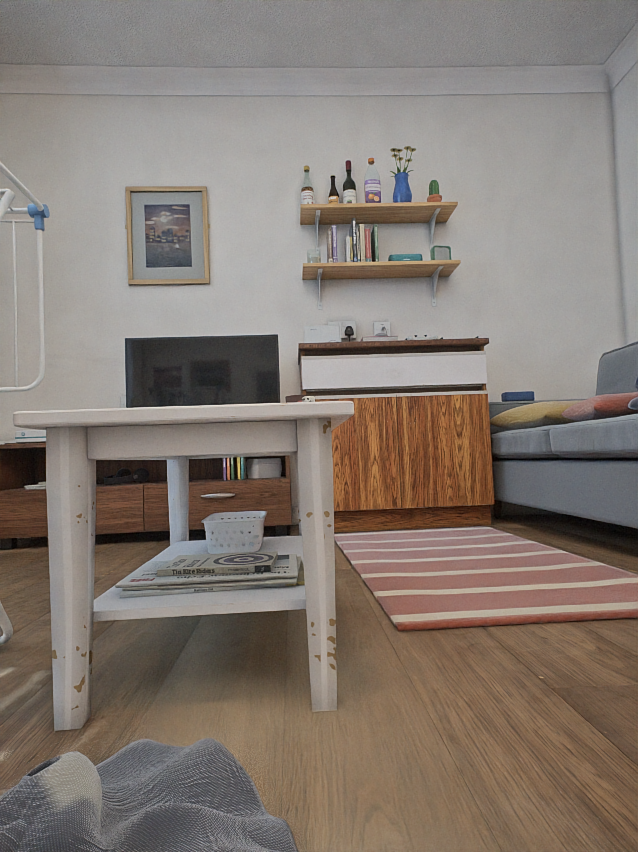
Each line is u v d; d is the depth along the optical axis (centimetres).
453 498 243.3
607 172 298.5
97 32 257.6
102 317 279.7
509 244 293.3
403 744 64.1
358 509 240.8
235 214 286.5
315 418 74.7
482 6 251.2
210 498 237.7
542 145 297.5
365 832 49.7
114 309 280.2
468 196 293.7
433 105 295.6
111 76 283.2
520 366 289.7
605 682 79.3
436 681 81.2
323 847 48.0
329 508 74.1
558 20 261.6
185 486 141.2
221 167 287.5
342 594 134.1
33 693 83.3
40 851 41.2
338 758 61.7
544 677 81.5
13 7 243.4
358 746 64.0
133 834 44.2
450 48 275.3
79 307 279.4
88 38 261.0
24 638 110.4
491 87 296.8
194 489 237.6
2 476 240.5
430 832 49.4
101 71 281.0
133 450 74.6
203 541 138.4
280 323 284.3
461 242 292.0
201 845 43.4
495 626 105.6
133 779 58.2
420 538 214.4
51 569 71.9
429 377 246.0
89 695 74.3
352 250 270.9
